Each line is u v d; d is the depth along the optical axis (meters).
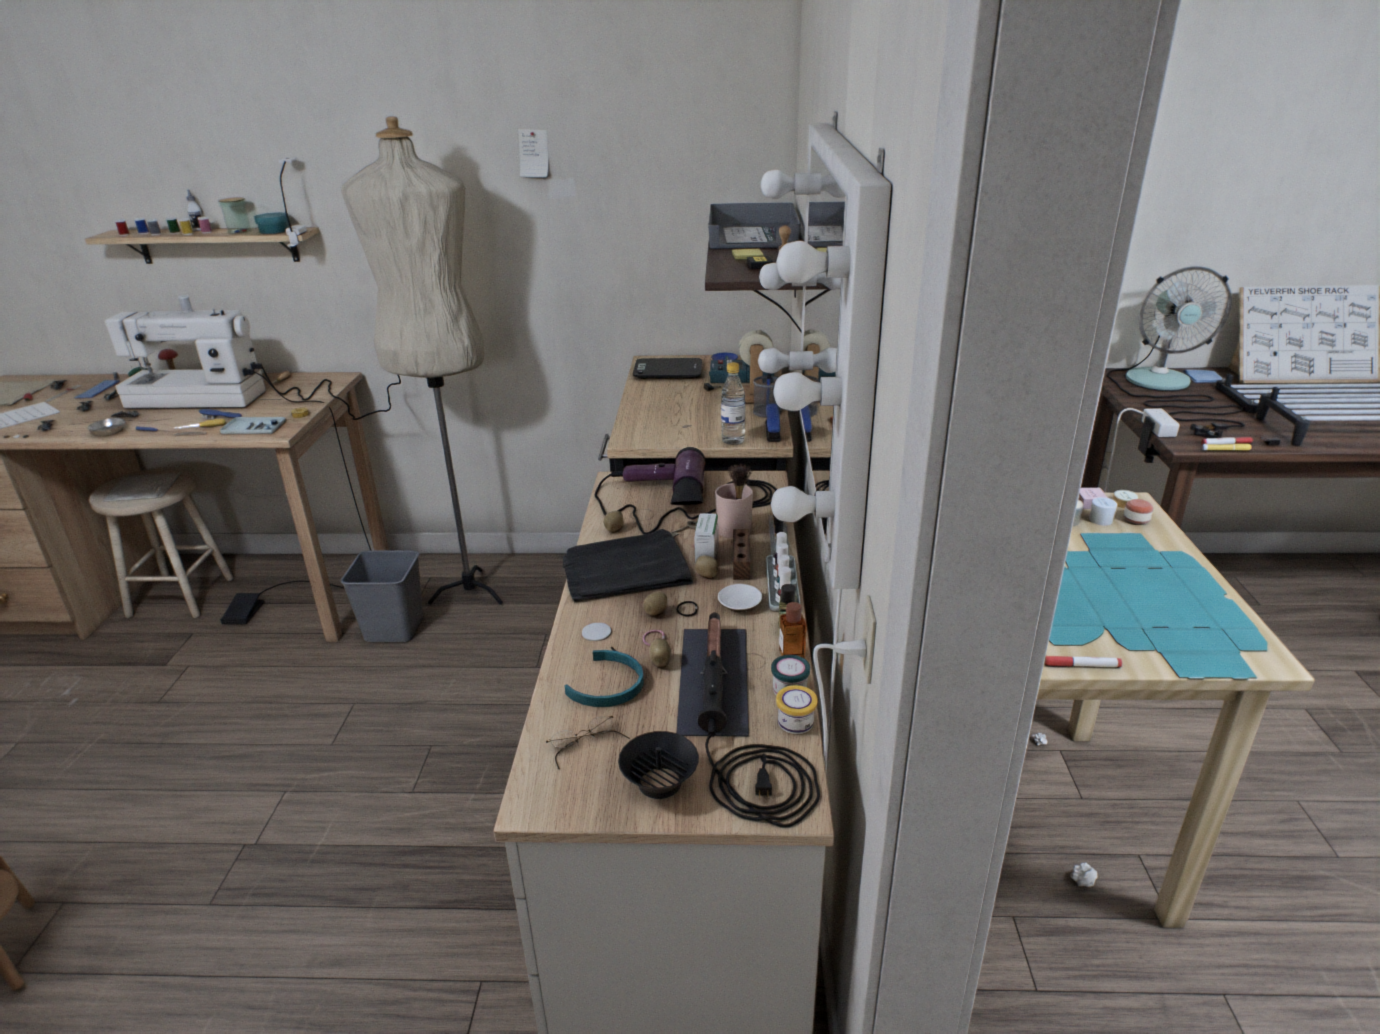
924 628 0.978
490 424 3.270
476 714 2.697
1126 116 0.728
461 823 2.327
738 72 2.692
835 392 1.323
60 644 3.053
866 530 1.389
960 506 0.903
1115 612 1.809
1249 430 2.588
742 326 3.065
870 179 1.185
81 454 3.058
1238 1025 1.821
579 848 1.352
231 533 3.522
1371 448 2.465
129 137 2.837
